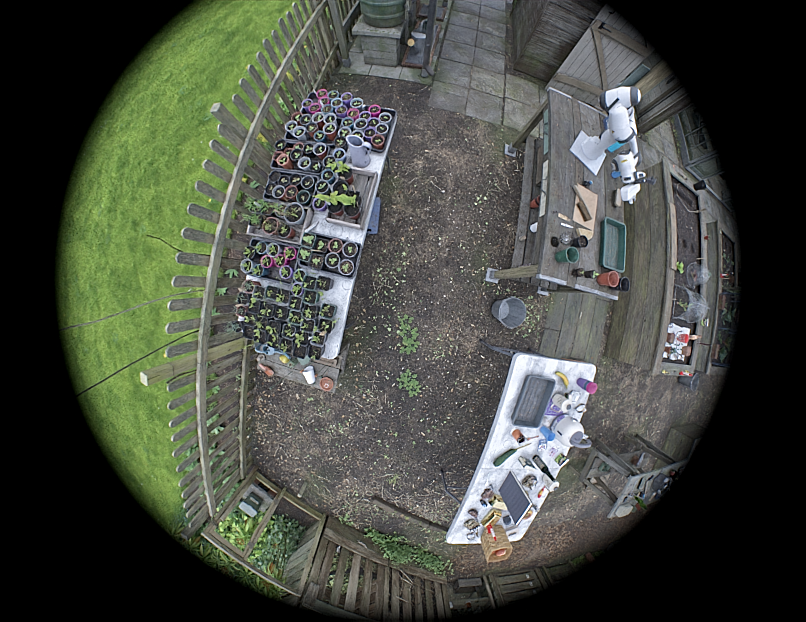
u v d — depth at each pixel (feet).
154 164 6.438
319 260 3.632
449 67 6.732
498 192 6.504
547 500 5.985
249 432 5.889
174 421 3.064
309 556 4.147
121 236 6.343
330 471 6.074
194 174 6.501
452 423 6.166
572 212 3.808
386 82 6.673
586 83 5.703
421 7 6.761
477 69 6.737
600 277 3.640
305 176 3.720
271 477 6.037
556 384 3.847
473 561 5.842
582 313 6.330
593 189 3.837
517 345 6.295
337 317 3.900
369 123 3.821
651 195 5.108
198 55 6.706
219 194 3.757
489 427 6.172
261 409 6.159
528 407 3.822
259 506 5.118
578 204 3.743
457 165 6.539
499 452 3.780
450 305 6.339
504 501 3.388
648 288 5.021
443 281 6.368
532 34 4.986
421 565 5.430
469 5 6.973
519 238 5.522
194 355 3.819
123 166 6.459
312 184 3.780
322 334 3.509
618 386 6.203
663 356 4.445
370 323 6.307
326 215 3.745
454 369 6.258
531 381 3.839
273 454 6.086
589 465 5.221
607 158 3.879
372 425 6.165
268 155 4.940
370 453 6.118
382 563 4.967
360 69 6.695
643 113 6.362
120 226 6.375
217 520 3.599
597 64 4.782
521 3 5.792
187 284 3.390
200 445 3.661
